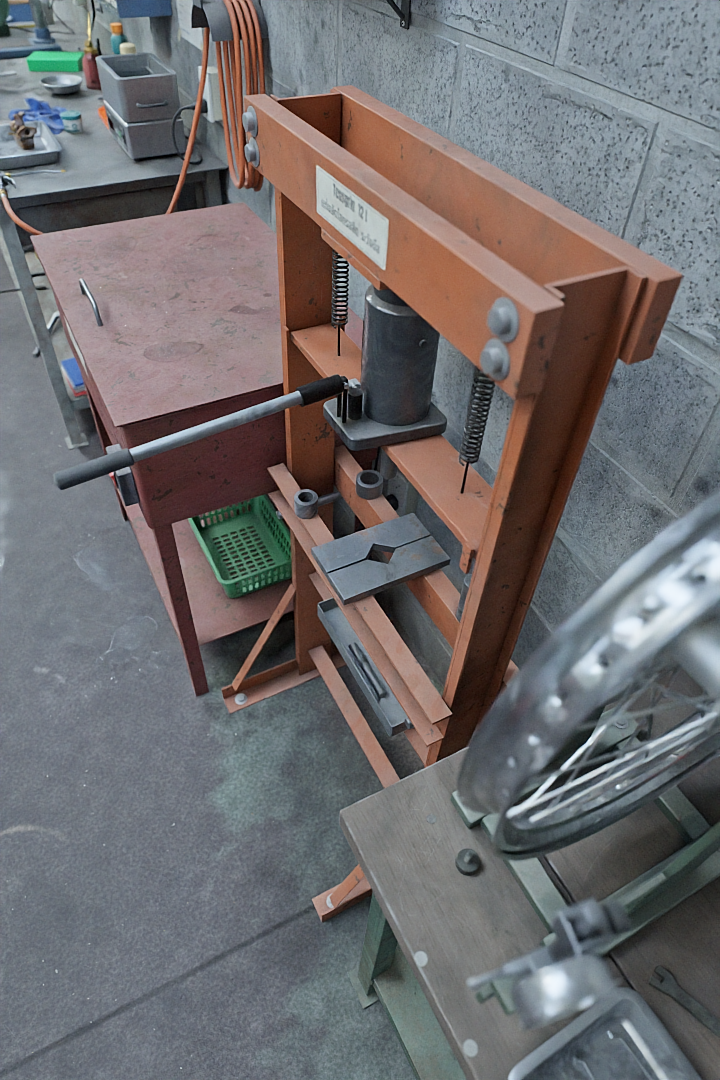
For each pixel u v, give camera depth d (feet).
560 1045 2.048
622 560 3.440
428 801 2.649
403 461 2.919
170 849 4.998
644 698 2.996
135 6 6.551
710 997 2.231
